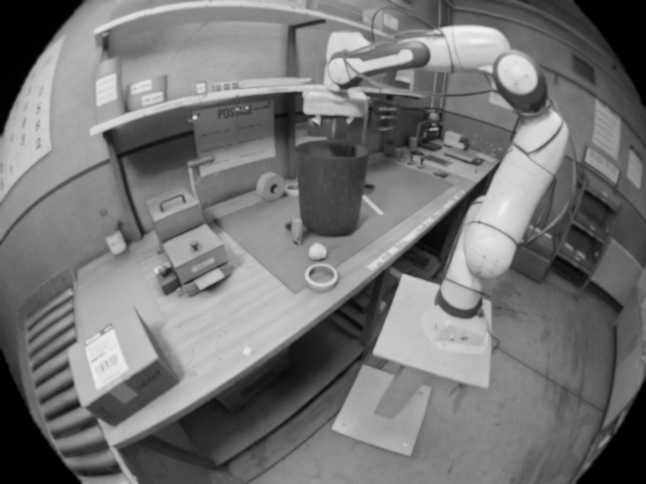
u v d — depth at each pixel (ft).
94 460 0.581
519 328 5.163
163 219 2.133
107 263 2.428
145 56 1.882
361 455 3.162
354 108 2.337
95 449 1.799
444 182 4.860
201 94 2.145
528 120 1.019
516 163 1.170
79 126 1.656
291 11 2.158
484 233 1.317
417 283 2.713
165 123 2.600
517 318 5.439
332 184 2.524
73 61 0.988
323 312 2.151
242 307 2.131
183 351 1.695
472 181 5.190
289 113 3.817
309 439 3.398
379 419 3.679
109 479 0.505
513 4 3.547
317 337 4.531
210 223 3.244
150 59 1.961
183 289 2.215
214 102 2.962
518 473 2.091
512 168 1.203
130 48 1.644
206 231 2.355
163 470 2.315
